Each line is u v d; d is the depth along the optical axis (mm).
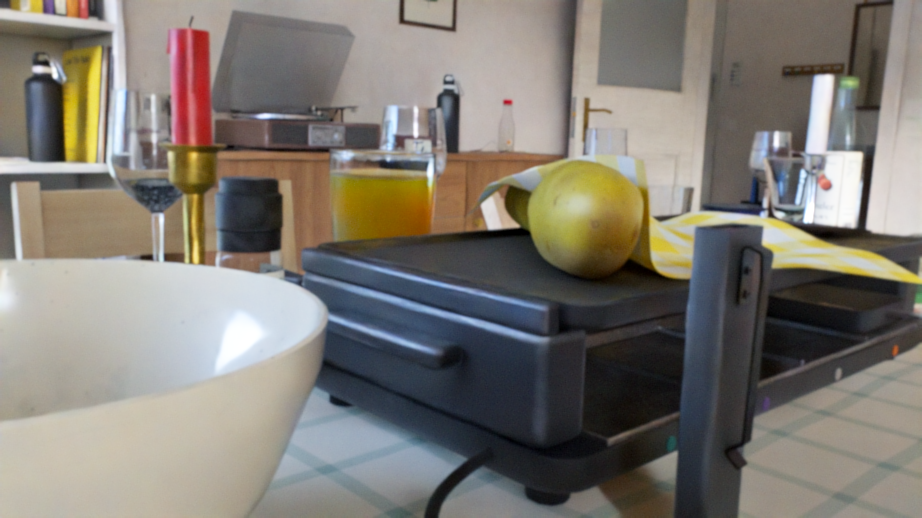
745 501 385
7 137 2294
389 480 395
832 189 1324
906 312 584
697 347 306
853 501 390
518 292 370
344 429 460
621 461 369
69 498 190
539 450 357
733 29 6191
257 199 558
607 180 406
